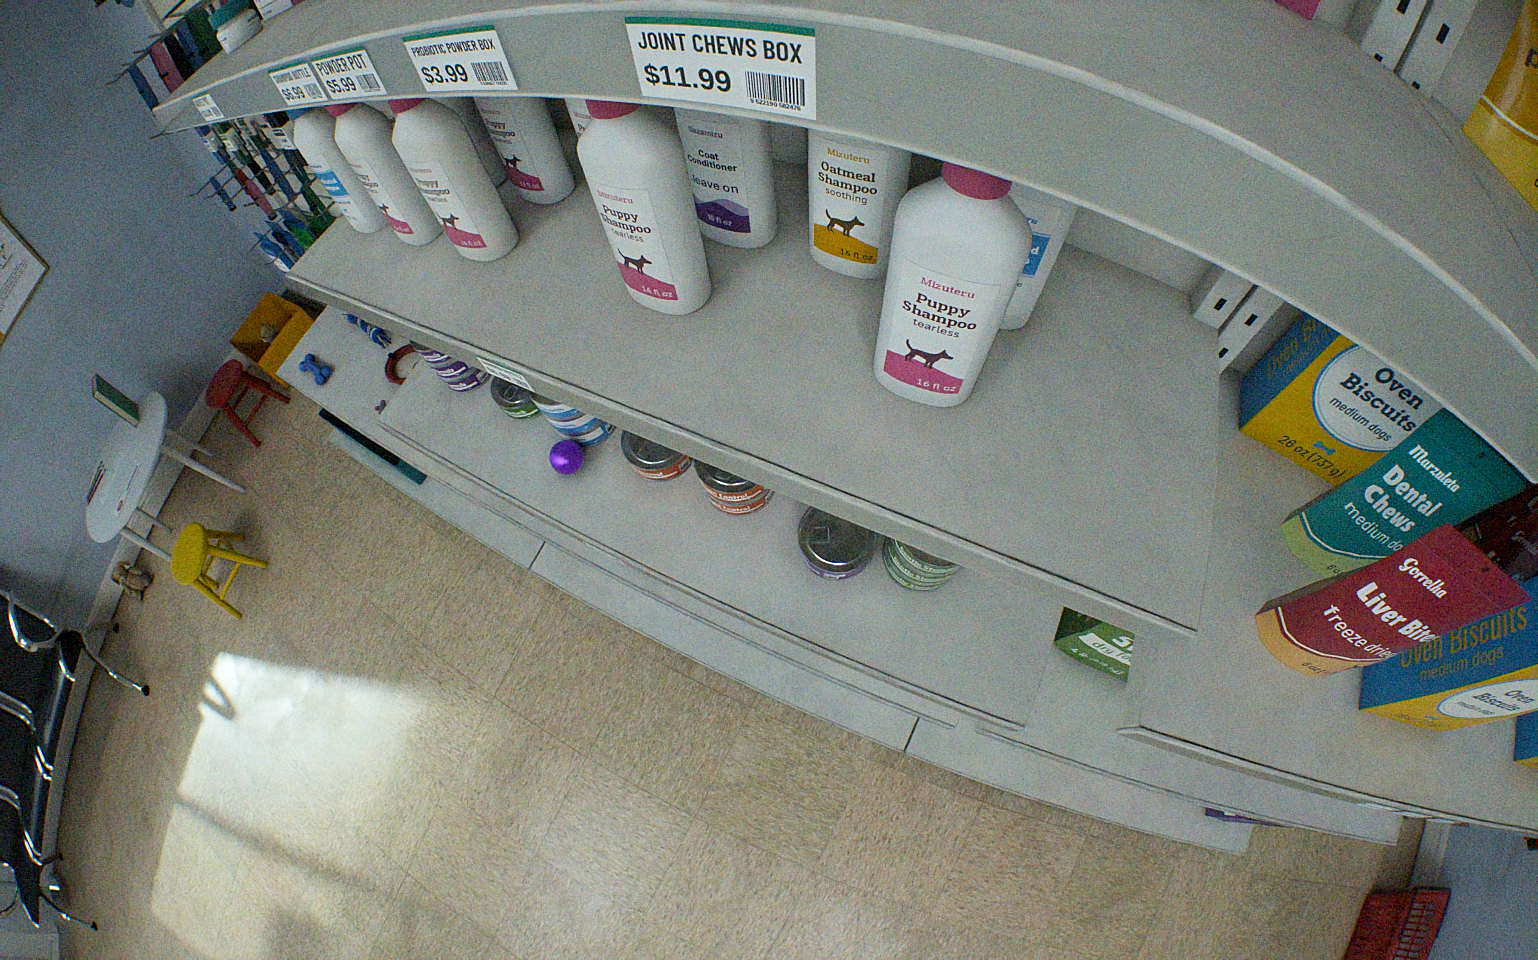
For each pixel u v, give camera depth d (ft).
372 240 1.728
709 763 4.042
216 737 4.064
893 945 3.282
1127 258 1.397
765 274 1.455
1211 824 3.005
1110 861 3.367
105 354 4.085
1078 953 3.036
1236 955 2.669
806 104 0.429
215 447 5.841
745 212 1.376
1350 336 0.326
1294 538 1.175
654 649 4.472
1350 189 0.262
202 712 4.185
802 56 0.387
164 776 3.768
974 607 1.926
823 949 3.311
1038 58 0.310
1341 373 0.990
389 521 5.138
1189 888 3.110
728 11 0.375
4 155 1.636
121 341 4.282
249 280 6.000
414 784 3.974
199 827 3.544
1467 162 0.344
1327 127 0.307
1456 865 1.819
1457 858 1.860
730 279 1.455
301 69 0.588
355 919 3.324
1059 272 1.413
